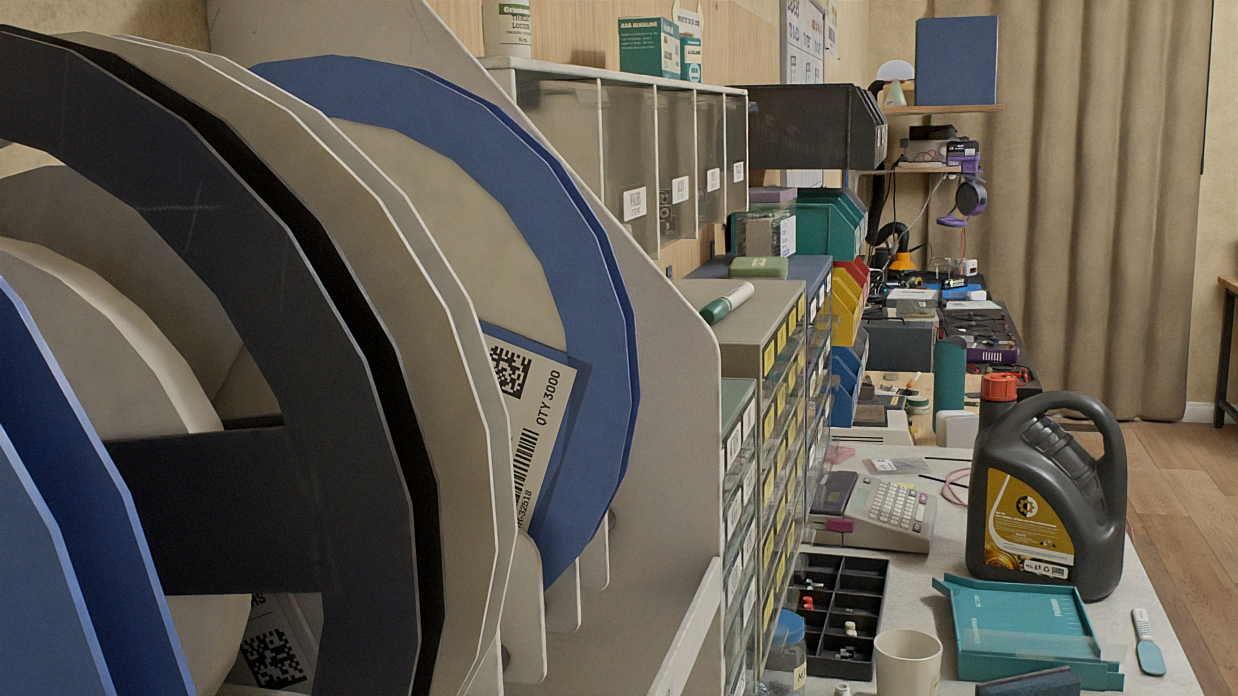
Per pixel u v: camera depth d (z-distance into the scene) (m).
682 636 0.337
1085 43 4.998
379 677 0.173
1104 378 5.319
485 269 0.294
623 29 0.801
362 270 0.195
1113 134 5.047
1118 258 5.149
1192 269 5.105
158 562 0.181
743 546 0.763
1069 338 5.308
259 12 0.403
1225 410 4.989
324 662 0.176
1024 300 5.348
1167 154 5.011
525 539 0.293
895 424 2.181
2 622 0.106
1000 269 5.303
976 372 3.023
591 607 0.418
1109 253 5.196
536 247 0.287
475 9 0.630
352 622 0.173
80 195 0.210
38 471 0.114
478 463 0.197
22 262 0.177
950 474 1.864
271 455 0.170
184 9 0.398
